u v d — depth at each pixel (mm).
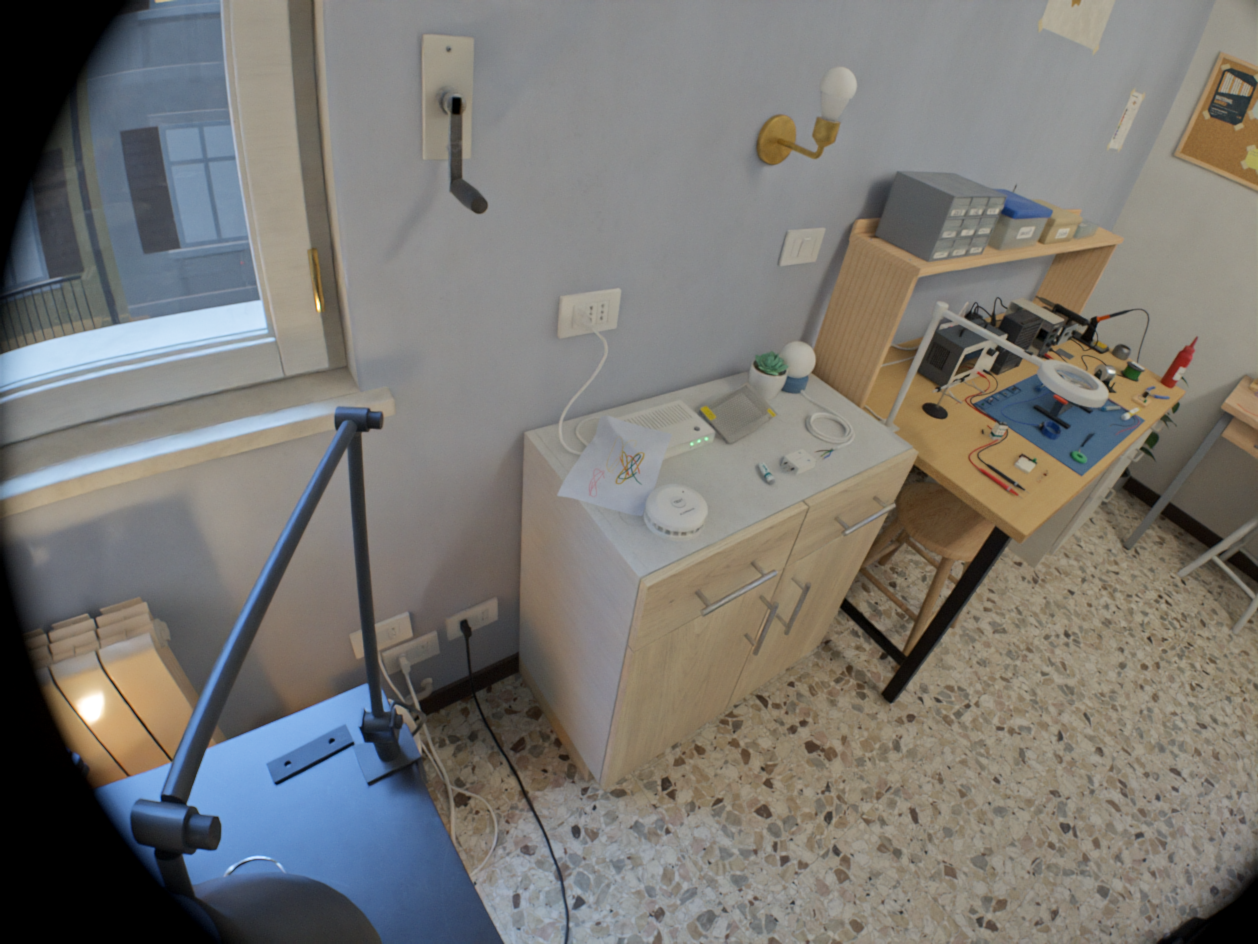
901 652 1662
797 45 1025
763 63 1004
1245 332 2338
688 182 1053
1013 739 1683
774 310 1413
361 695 712
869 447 1302
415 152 752
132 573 794
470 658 1437
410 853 589
